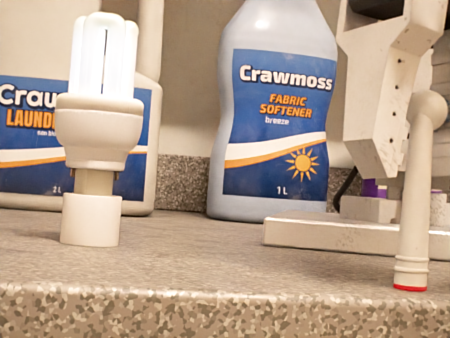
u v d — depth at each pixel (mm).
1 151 699
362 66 337
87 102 417
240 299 296
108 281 297
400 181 549
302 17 783
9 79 700
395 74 328
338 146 976
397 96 329
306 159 779
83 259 362
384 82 325
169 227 625
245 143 765
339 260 452
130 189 719
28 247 397
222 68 778
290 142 774
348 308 304
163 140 931
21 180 699
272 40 767
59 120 425
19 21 701
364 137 327
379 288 337
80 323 283
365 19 359
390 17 353
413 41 326
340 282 348
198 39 940
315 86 782
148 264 362
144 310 288
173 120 934
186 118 937
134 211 723
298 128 779
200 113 940
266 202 766
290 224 507
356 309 305
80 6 707
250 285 316
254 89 766
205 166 927
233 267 376
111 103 418
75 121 418
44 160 702
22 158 700
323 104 792
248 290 301
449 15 343
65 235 427
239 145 765
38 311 280
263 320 297
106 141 420
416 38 326
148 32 750
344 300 305
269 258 433
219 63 786
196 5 939
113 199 429
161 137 931
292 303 300
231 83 771
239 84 767
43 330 280
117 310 286
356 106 335
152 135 733
